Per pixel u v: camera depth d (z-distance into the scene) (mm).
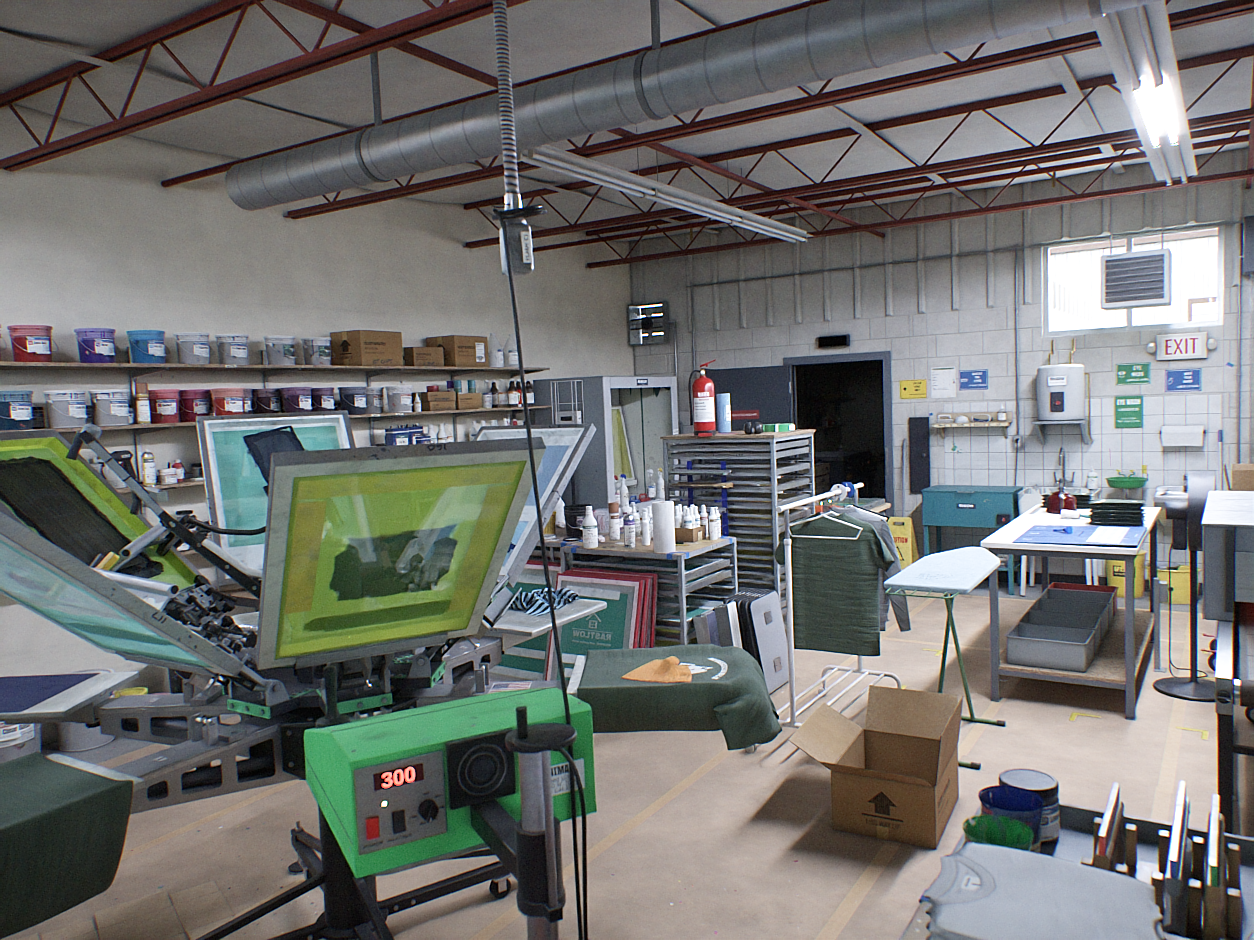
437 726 1810
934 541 8686
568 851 3702
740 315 9529
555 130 3735
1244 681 2801
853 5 3015
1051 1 2734
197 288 5955
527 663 5761
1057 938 1266
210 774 2630
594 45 4394
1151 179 7519
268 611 2217
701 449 6382
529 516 3569
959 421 8330
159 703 3014
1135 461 7747
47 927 3329
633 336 10221
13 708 2894
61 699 2971
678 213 6929
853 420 13870
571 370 9316
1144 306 7090
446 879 3278
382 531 2145
